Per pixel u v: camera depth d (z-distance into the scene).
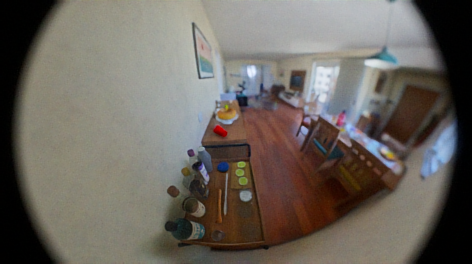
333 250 0.138
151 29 0.187
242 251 0.516
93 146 0.087
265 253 0.389
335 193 0.841
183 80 0.522
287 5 0.571
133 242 0.099
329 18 0.526
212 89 1.432
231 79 5.809
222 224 0.348
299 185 1.108
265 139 2.100
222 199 0.463
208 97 1.176
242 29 1.380
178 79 0.462
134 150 0.203
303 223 0.685
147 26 0.165
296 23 0.915
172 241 0.231
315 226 0.612
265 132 2.337
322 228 0.538
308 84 3.026
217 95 1.922
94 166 0.084
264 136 2.197
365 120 1.228
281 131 2.330
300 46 1.914
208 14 0.820
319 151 1.091
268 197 1.051
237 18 0.989
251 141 2.074
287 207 0.894
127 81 0.166
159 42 0.252
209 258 0.335
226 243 0.271
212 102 1.413
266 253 0.385
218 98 2.048
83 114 0.067
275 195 1.058
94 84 0.080
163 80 0.336
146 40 0.187
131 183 0.170
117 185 0.127
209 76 1.163
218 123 1.103
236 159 0.679
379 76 0.726
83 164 0.062
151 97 0.277
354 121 1.480
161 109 0.341
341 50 1.250
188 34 0.484
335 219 0.581
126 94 0.171
